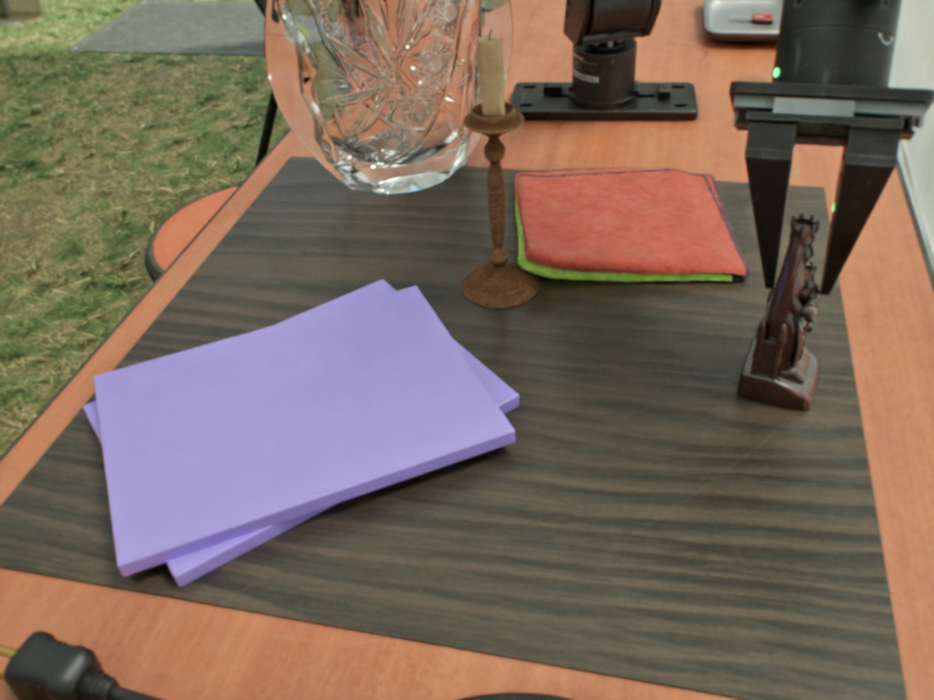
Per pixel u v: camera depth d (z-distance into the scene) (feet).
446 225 2.454
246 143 8.604
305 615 1.483
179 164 8.324
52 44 11.100
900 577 1.480
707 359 1.943
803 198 2.461
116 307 6.519
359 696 1.366
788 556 1.522
